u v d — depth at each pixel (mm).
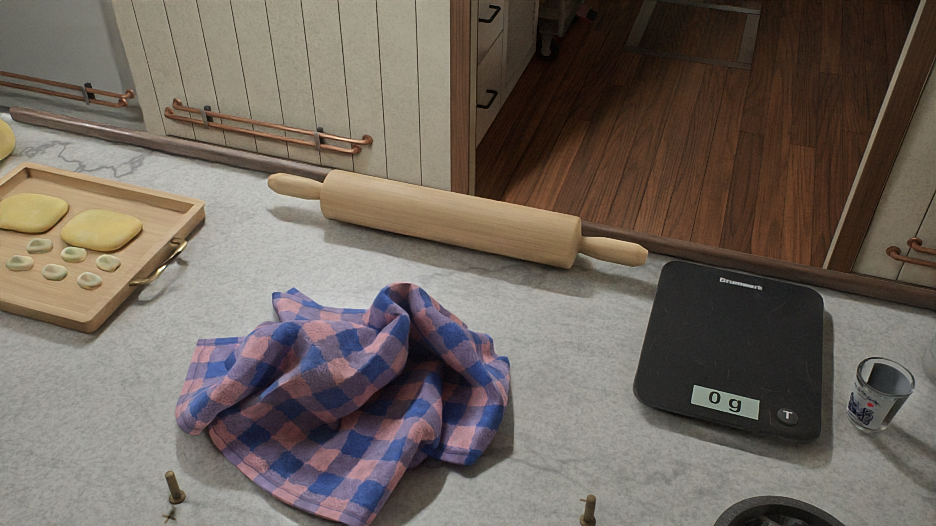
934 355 829
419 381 796
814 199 2660
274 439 768
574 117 3035
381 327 799
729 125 3000
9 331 881
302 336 764
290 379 743
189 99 2625
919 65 1868
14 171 1066
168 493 732
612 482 744
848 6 3788
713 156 2845
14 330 882
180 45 2506
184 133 2720
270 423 771
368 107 2425
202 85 2573
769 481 746
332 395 750
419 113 2381
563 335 883
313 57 2380
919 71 1875
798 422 774
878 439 783
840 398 820
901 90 1912
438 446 765
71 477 744
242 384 747
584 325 894
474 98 2336
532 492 735
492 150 2864
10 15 2739
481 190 2684
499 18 2632
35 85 2898
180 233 987
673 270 936
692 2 3814
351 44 2314
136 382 828
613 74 3287
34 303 881
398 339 773
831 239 2506
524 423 793
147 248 972
